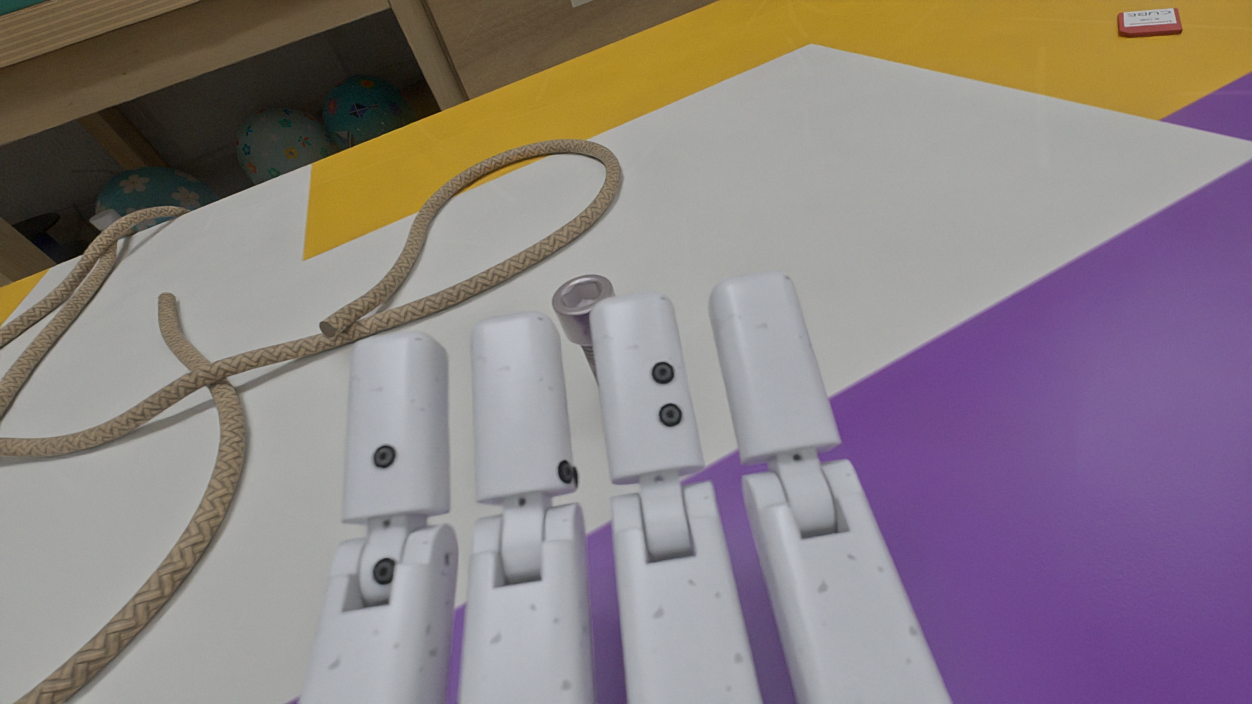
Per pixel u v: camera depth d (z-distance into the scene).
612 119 0.359
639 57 0.445
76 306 0.333
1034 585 0.112
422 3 0.665
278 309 0.278
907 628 0.060
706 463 0.152
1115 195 0.191
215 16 0.601
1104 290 0.162
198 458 0.207
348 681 0.063
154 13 0.545
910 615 0.061
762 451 0.074
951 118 0.256
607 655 0.122
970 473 0.132
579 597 0.068
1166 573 0.108
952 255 0.189
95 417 0.245
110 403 0.251
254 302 0.291
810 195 0.237
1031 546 0.117
